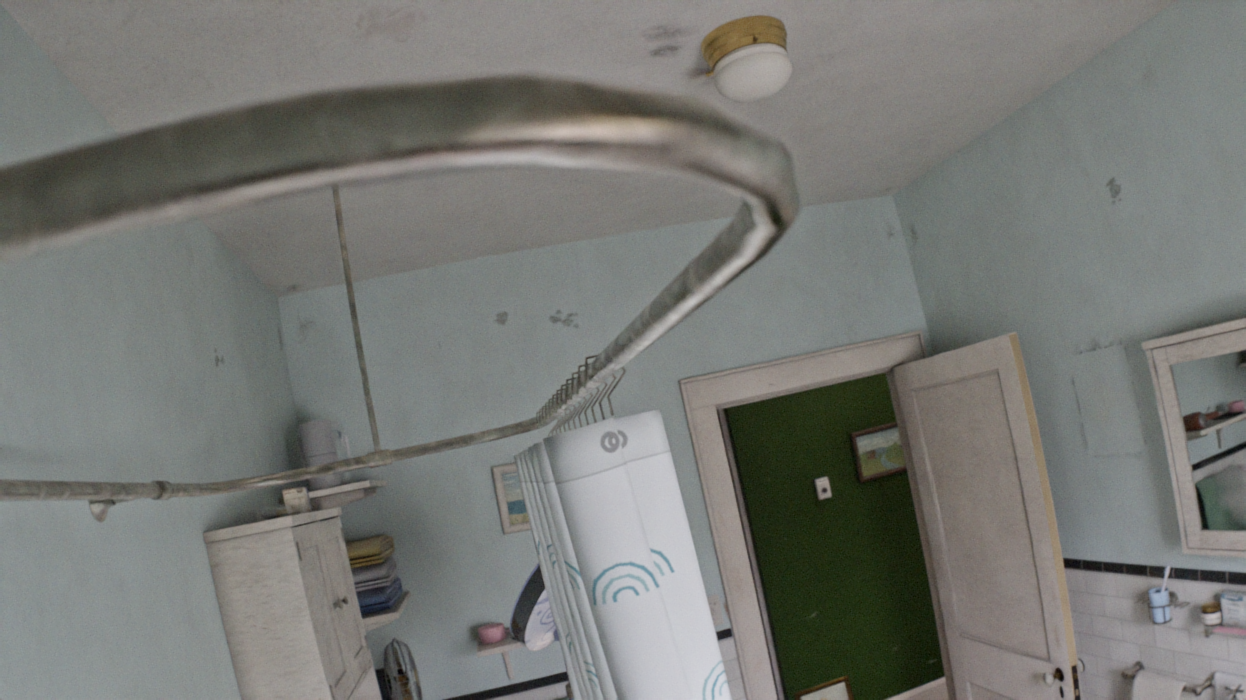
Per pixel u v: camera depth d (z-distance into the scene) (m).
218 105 1.384
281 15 1.170
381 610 2.336
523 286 2.946
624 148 0.194
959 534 2.899
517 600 1.455
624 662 0.744
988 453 2.626
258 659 1.502
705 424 2.991
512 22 1.389
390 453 1.469
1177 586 2.072
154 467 1.320
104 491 0.863
